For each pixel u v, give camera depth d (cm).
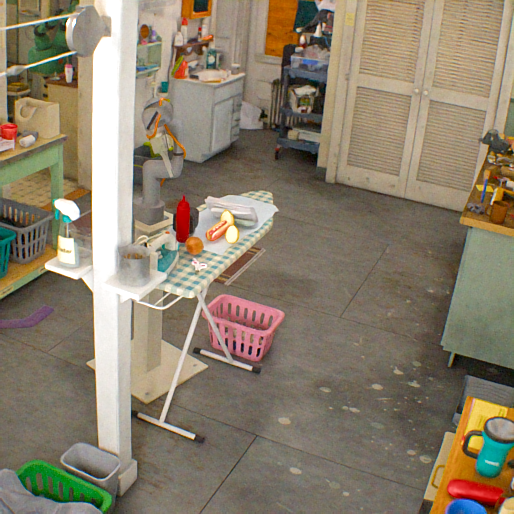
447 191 579.7
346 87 587.7
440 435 313.6
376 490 278.8
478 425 192.5
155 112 275.8
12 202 442.1
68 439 296.3
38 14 685.2
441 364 369.6
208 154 644.5
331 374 357.0
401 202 593.4
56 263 230.5
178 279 261.6
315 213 557.3
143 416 312.7
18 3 692.2
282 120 661.3
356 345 383.8
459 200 577.4
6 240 390.2
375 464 294.1
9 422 302.2
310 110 642.7
